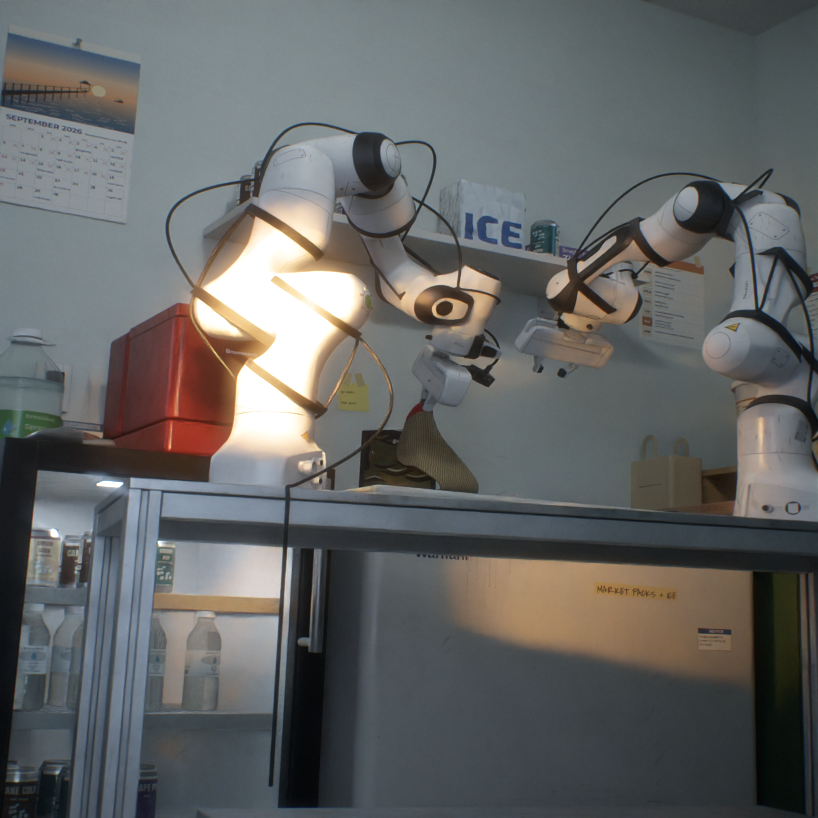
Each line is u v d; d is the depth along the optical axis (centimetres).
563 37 353.8
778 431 207.0
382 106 322.1
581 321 269.1
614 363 342.5
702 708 260.7
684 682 259.7
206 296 191.1
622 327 345.9
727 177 373.8
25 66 279.6
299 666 224.7
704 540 182.8
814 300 353.9
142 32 294.9
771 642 278.9
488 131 336.2
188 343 236.4
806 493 200.7
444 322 236.8
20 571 205.4
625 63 362.9
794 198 366.1
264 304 187.4
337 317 185.0
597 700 249.1
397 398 309.6
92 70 286.7
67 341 274.2
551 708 244.0
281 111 308.3
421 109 327.5
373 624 230.2
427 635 234.3
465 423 317.4
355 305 185.7
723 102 378.3
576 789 243.5
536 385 329.4
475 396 320.1
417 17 331.9
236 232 288.9
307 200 193.2
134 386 250.4
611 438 337.7
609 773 247.5
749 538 184.9
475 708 236.3
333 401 301.4
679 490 324.2
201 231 293.2
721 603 267.7
